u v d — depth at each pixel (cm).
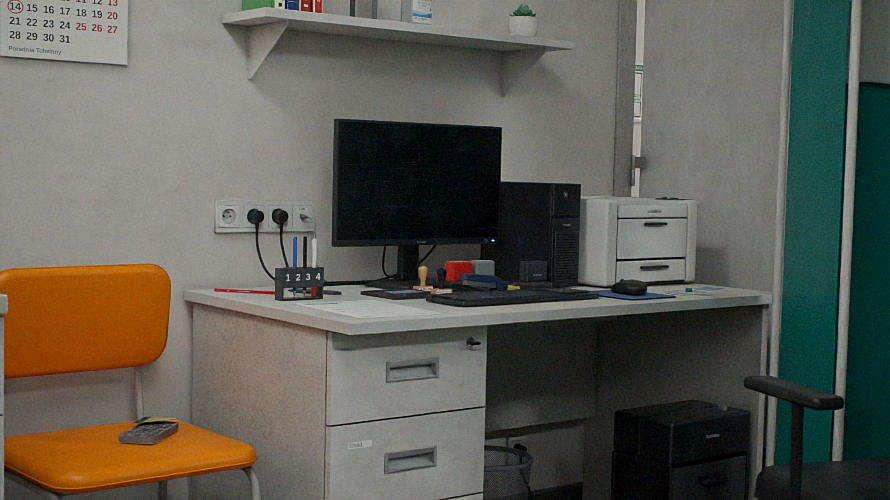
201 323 304.0
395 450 270.7
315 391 263.9
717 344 350.5
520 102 374.2
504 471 347.6
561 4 381.8
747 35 368.5
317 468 263.9
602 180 397.4
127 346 287.9
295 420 270.5
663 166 395.4
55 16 285.1
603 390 386.0
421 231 330.0
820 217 293.1
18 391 286.6
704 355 354.3
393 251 349.1
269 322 278.3
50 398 291.3
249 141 319.1
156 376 307.5
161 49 302.7
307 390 266.4
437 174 332.0
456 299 287.8
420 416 274.2
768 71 362.9
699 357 355.8
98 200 295.4
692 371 357.9
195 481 308.4
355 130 315.1
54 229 289.3
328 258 336.0
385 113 344.4
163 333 293.6
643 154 402.0
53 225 289.1
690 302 313.7
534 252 339.5
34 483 248.1
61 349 277.3
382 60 342.6
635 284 316.8
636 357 374.9
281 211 321.8
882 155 303.2
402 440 271.6
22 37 280.8
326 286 326.8
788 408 313.1
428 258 356.7
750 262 369.5
